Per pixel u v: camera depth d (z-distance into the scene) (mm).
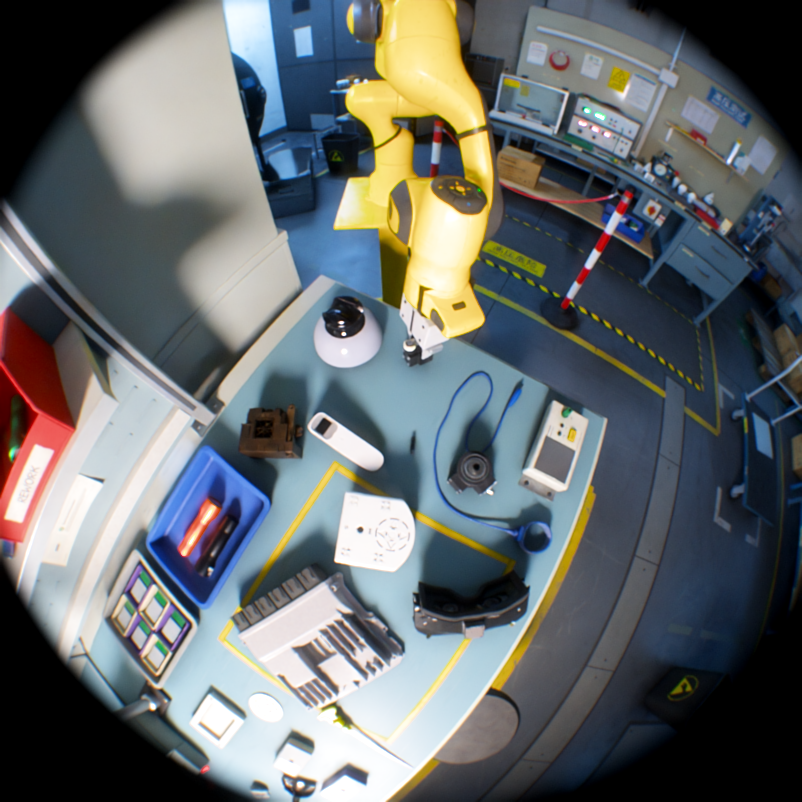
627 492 1204
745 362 1690
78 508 252
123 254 291
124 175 223
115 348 264
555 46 1181
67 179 145
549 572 411
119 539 348
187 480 425
